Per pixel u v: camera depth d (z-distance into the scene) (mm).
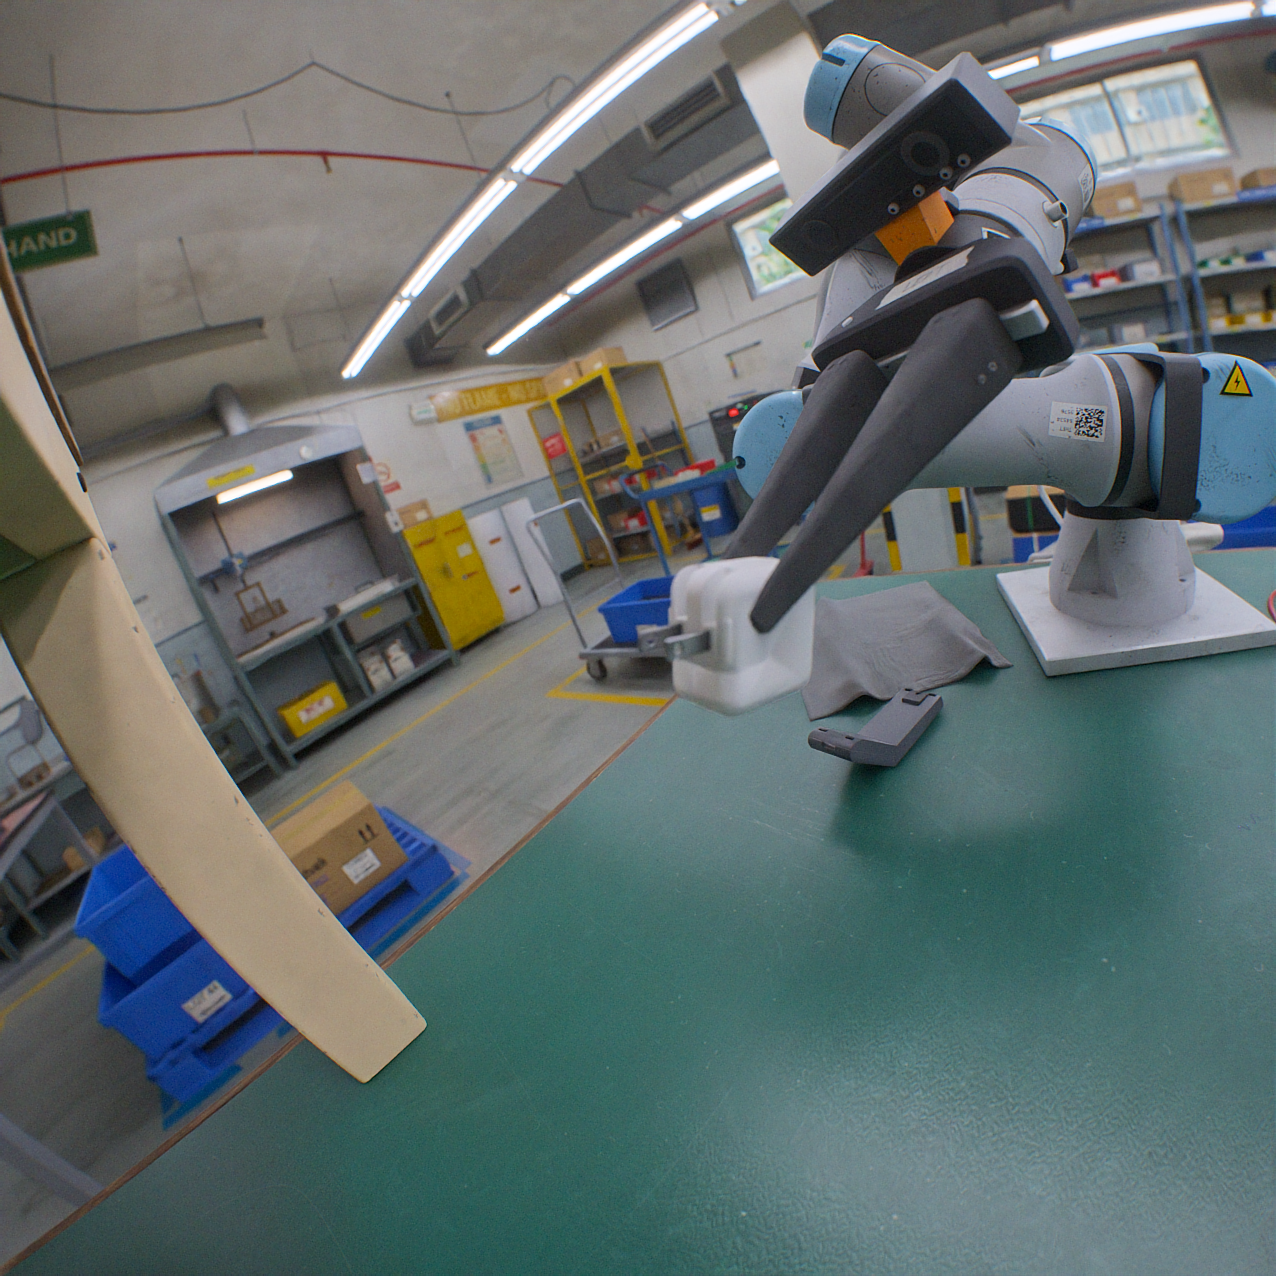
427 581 3960
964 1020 149
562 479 5704
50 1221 416
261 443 2908
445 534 4076
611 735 2065
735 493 4637
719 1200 122
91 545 136
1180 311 2079
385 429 4164
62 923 1886
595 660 2576
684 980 219
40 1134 650
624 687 2467
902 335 167
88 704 135
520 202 3220
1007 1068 125
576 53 1784
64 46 542
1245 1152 53
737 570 147
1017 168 141
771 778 340
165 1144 161
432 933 301
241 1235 118
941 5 1057
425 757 2497
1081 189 144
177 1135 168
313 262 2870
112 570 146
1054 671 304
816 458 186
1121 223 1962
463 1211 134
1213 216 1583
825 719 379
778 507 185
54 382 1523
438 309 3744
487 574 4377
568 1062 194
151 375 2701
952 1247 81
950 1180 101
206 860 163
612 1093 174
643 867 303
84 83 729
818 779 320
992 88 91
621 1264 108
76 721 131
